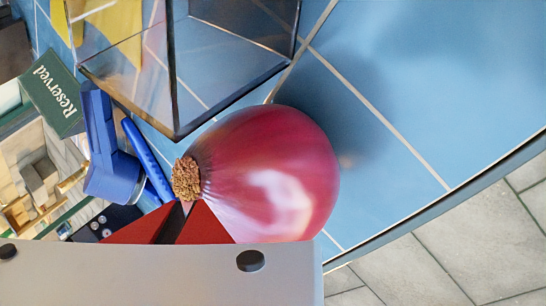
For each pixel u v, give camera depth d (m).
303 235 0.177
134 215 0.458
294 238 0.176
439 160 0.172
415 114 0.169
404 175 0.190
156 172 0.355
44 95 0.383
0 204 3.954
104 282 0.080
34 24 0.402
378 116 0.182
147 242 0.123
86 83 0.328
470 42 0.135
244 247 0.090
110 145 0.331
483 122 0.148
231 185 0.164
